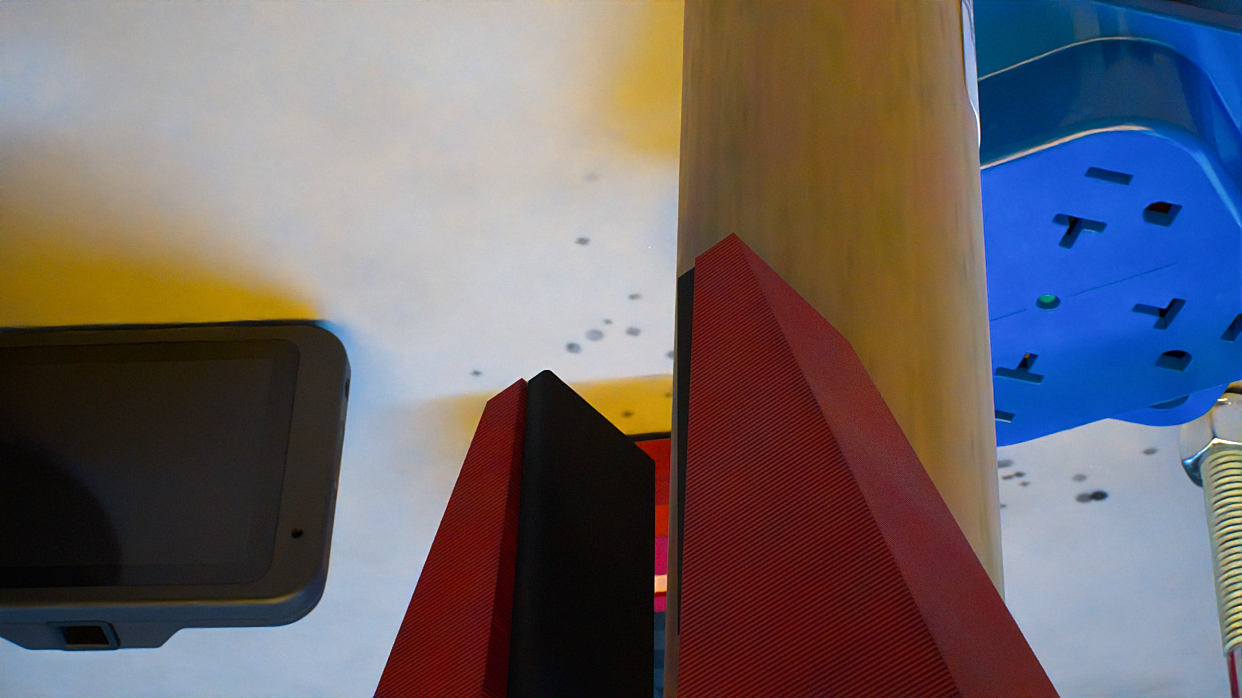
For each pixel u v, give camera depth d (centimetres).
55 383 55.0
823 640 12.8
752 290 15.7
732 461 14.5
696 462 14.8
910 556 13.2
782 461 14.2
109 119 50.8
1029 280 45.7
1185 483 59.1
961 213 18.5
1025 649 13.9
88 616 52.0
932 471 16.8
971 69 19.6
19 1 48.3
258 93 50.1
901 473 14.8
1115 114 42.6
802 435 14.2
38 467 53.8
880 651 12.4
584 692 15.3
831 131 18.4
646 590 16.5
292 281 54.6
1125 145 42.9
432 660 15.5
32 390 55.0
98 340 55.6
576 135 50.6
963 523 16.7
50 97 50.4
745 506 14.1
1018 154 43.2
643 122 50.3
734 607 13.5
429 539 62.2
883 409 16.0
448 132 50.7
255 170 51.8
